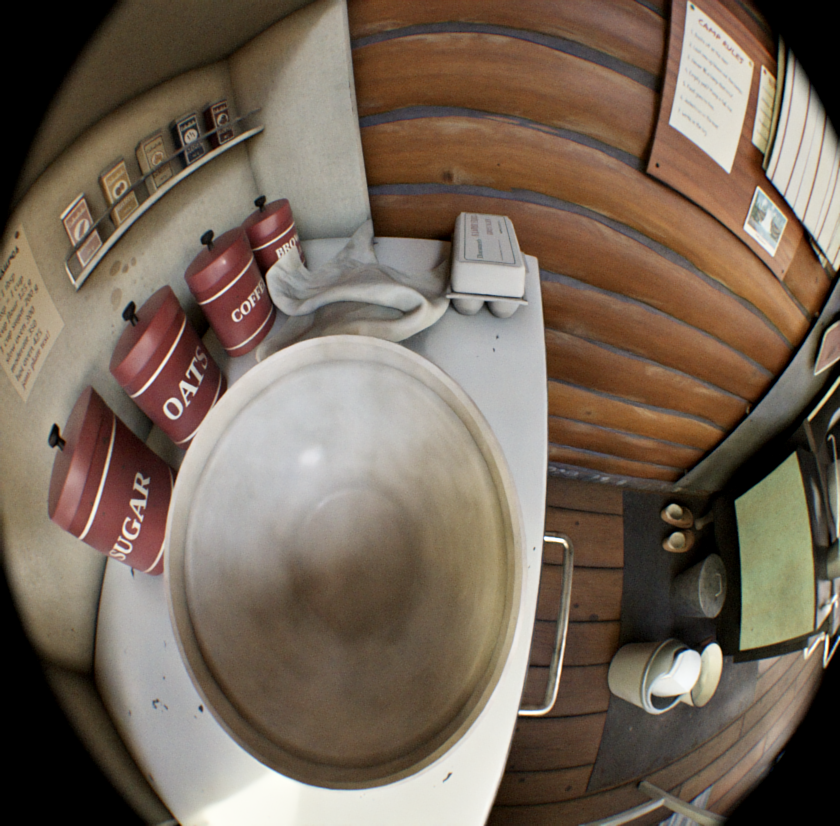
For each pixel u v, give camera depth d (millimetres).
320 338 174
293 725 77
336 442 215
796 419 311
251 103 282
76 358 114
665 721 389
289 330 345
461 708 81
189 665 63
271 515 187
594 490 1025
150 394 176
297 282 393
